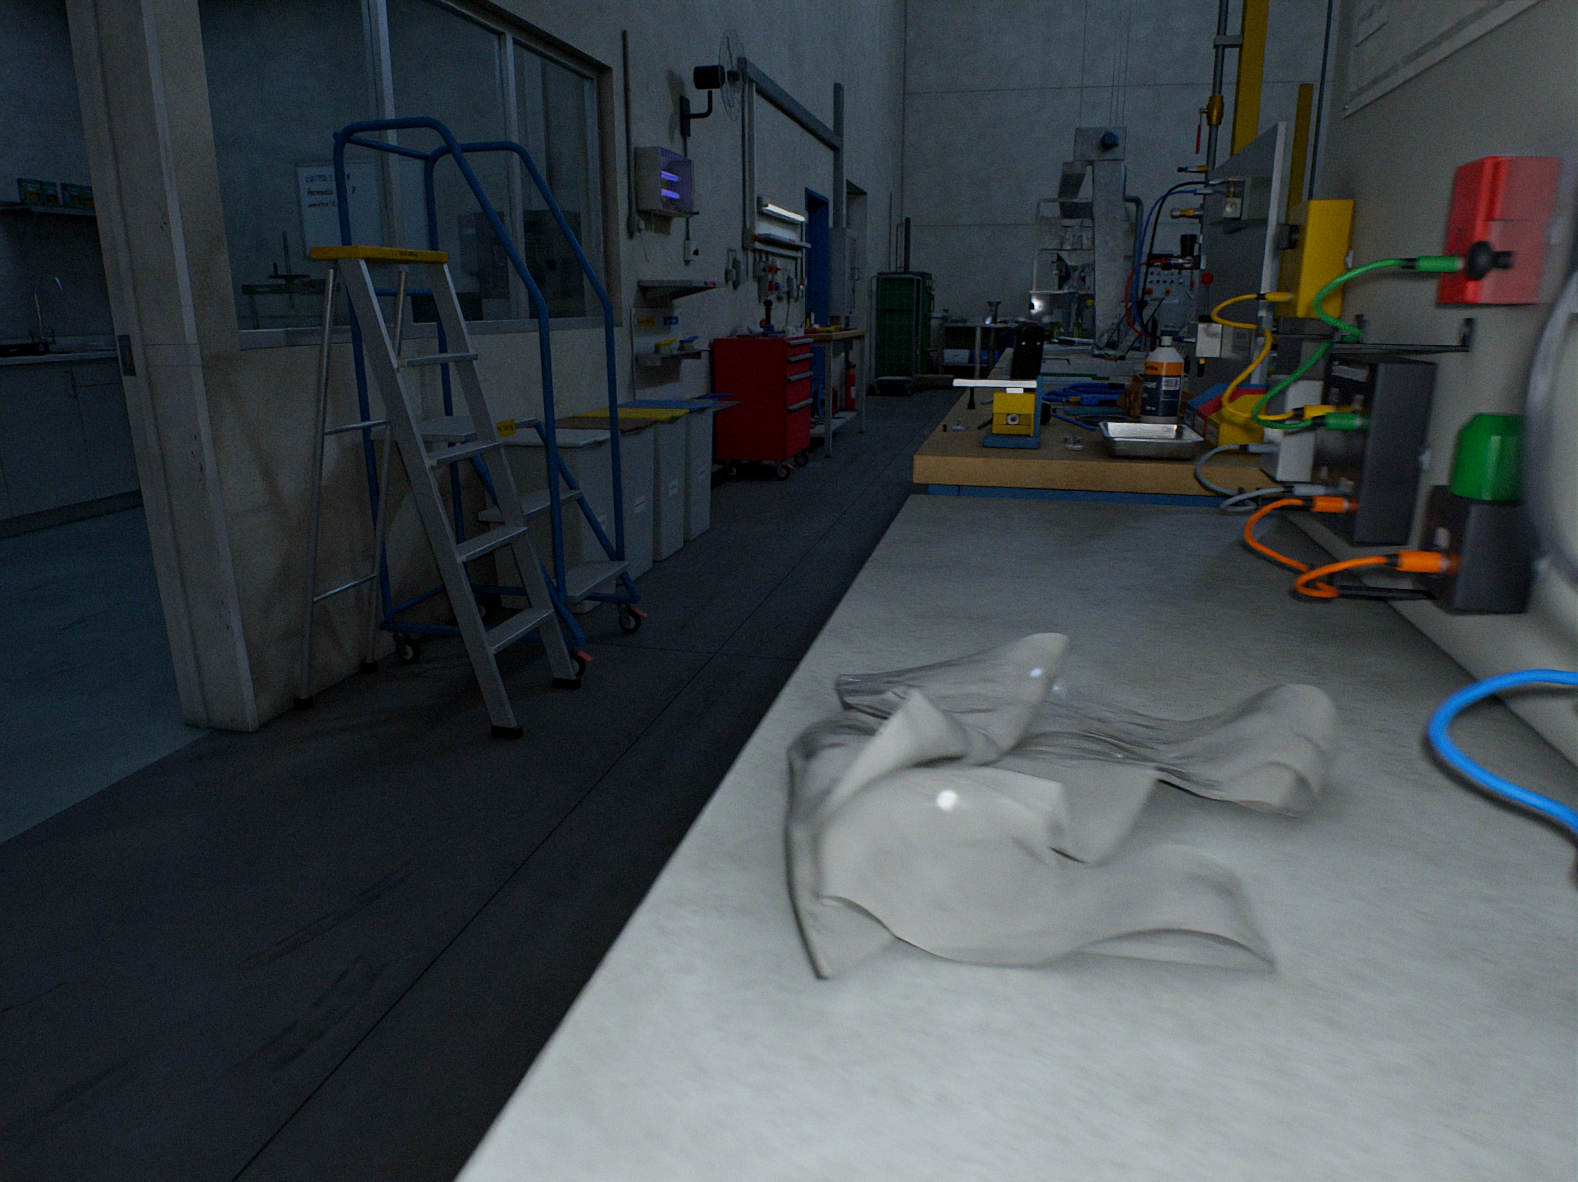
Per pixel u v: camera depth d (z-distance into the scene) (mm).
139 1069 1429
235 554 2534
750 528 5009
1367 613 818
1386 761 550
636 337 5033
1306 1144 295
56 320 5692
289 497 2715
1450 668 691
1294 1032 343
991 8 13377
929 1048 338
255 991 1607
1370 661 706
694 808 2223
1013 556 1007
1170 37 12971
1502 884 429
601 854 2034
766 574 4154
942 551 1028
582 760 2457
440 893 1893
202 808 2205
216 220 2391
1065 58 13338
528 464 3485
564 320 4418
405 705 2793
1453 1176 281
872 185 11832
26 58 5354
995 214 14105
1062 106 13513
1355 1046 335
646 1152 295
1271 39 12699
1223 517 1193
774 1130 304
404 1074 1435
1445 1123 300
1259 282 1654
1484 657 653
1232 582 912
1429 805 500
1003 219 14099
